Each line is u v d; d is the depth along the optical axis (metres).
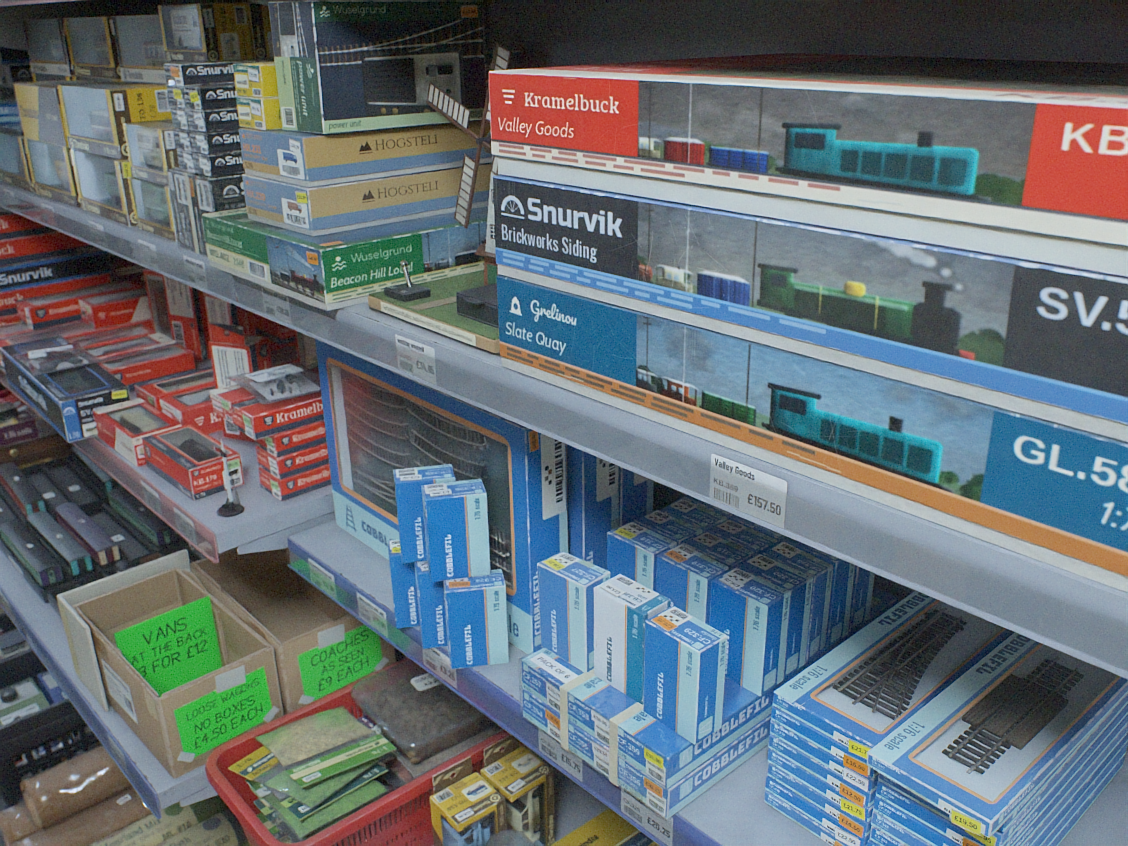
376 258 0.989
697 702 0.798
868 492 0.583
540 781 1.256
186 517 1.272
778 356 0.602
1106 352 0.462
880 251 0.534
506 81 0.716
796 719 0.788
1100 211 0.447
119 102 1.325
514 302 0.775
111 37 1.493
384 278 1.002
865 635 0.866
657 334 0.672
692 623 0.814
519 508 0.982
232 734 1.327
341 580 1.196
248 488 1.334
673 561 0.906
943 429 0.535
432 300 0.939
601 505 1.030
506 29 1.244
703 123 0.598
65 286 2.010
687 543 0.936
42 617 1.639
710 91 0.588
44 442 2.162
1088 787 0.806
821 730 0.770
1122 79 0.577
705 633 0.801
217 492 1.319
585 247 0.699
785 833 0.811
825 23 0.925
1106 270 0.455
